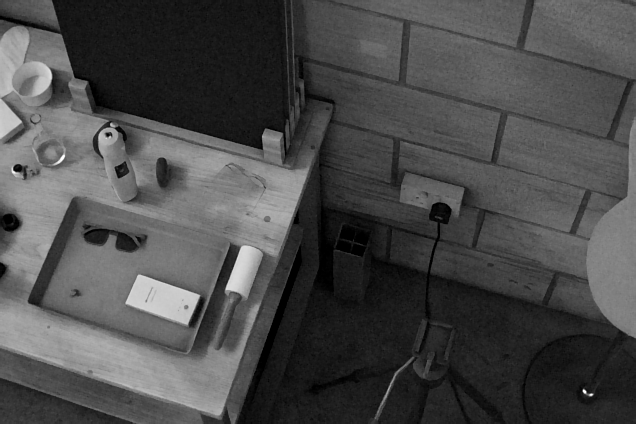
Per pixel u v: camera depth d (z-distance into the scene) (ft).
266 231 8.143
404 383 10.308
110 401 9.410
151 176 8.346
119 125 8.538
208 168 8.369
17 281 7.994
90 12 7.541
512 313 10.587
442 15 7.364
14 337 7.810
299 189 8.285
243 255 7.899
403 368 6.871
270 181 8.316
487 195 9.185
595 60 7.259
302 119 8.477
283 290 9.878
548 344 10.448
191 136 8.427
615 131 7.887
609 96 7.542
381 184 9.568
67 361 7.732
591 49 7.177
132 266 8.022
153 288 7.892
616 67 7.249
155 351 7.759
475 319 10.567
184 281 7.968
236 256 8.061
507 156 8.591
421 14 7.424
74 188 8.311
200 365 7.713
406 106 8.426
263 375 10.258
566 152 8.287
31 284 7.983
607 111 7.695
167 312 7.814
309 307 10.641
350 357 10.423
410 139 8.805
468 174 8.993
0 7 8.951
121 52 7.840
